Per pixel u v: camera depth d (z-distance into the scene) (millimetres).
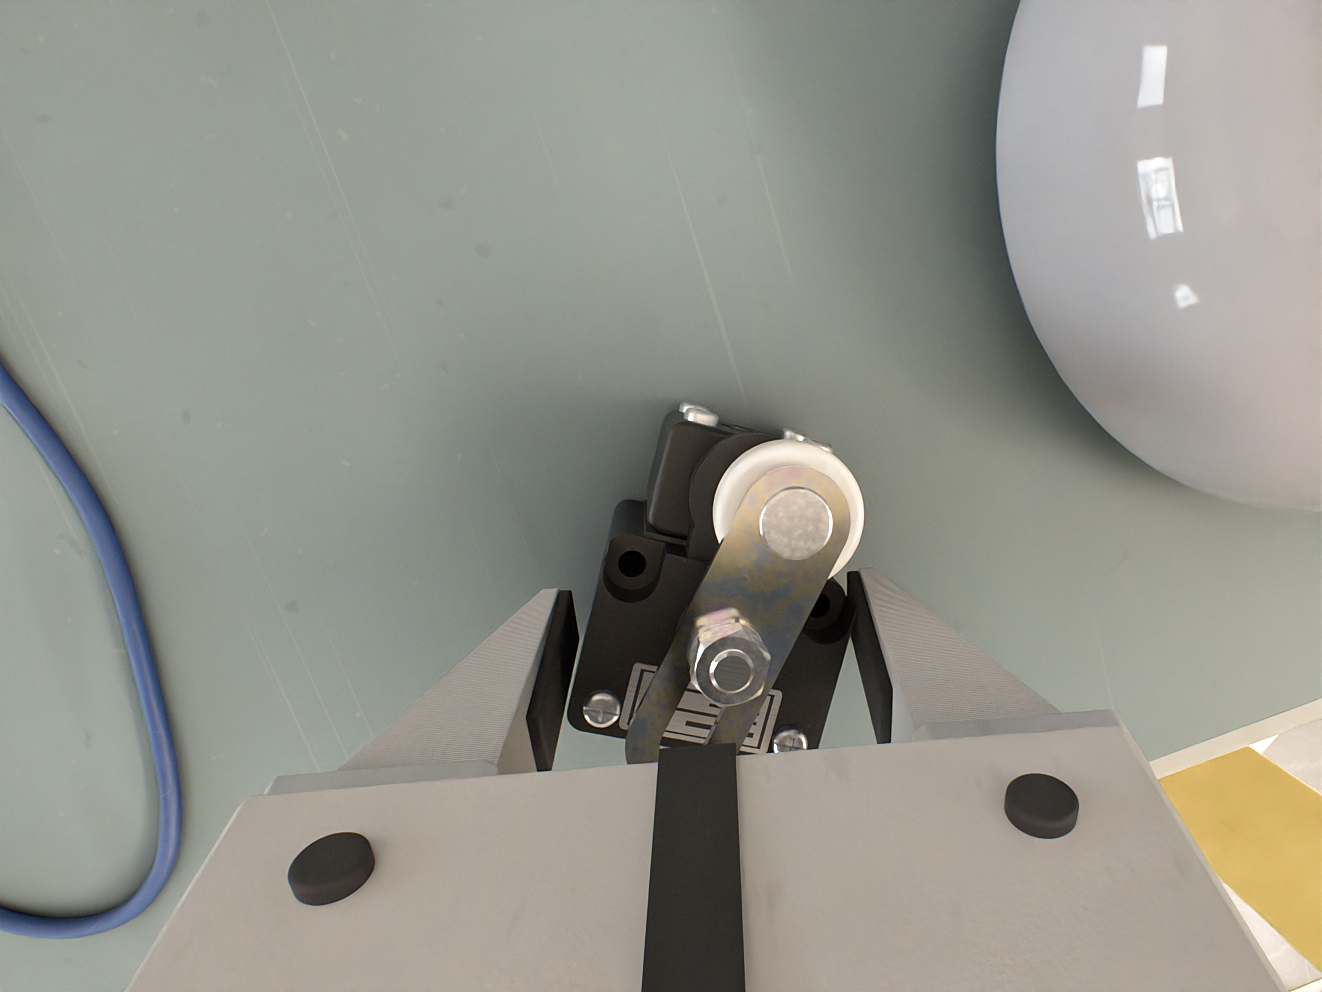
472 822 75
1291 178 120
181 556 163
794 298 172
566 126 160
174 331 155
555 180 161
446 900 68
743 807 76
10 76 144
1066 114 138
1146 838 72
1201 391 141
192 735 169
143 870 172
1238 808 718
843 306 174
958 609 191
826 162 168
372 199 157
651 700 126
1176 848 71
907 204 172
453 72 155
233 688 169
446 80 155
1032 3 148
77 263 151
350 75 152
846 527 126
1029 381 183
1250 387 136
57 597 161
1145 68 126
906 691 116
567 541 174
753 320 172
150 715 164
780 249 170
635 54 159
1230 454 150
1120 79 129
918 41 167
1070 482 189
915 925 65
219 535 163
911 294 176
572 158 161
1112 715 105
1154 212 130
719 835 72
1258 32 117
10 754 164
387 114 154
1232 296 129
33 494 157
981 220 175
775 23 162
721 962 61
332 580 168
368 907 68
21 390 152
